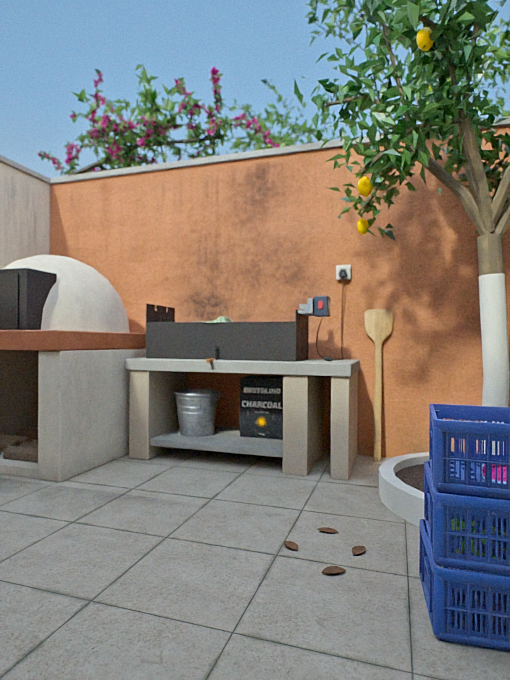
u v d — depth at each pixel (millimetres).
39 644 995
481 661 953
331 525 1656
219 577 1285
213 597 1184
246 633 1039
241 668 928
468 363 2501
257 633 1039
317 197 2769
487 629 992
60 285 2421
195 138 3647
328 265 2747
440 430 1020
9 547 1463
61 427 2136
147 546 1477
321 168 2761
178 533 1578
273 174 2857
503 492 976
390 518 1725
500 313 1836
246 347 2421
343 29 3540
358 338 2690
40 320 2317
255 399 2603
